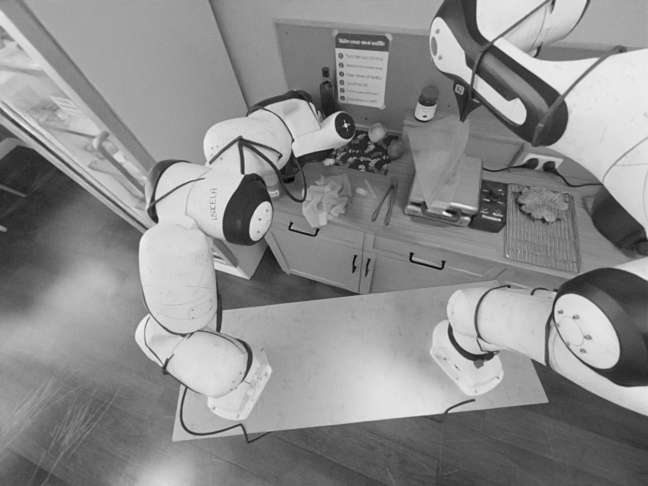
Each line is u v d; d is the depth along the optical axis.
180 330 0.452
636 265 0.241
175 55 0.928
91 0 0.675
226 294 1.900
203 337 0.535
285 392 0.814
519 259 0.921
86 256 2.135
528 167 1.024
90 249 2.165
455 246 0.961
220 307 0.550
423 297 0.924
